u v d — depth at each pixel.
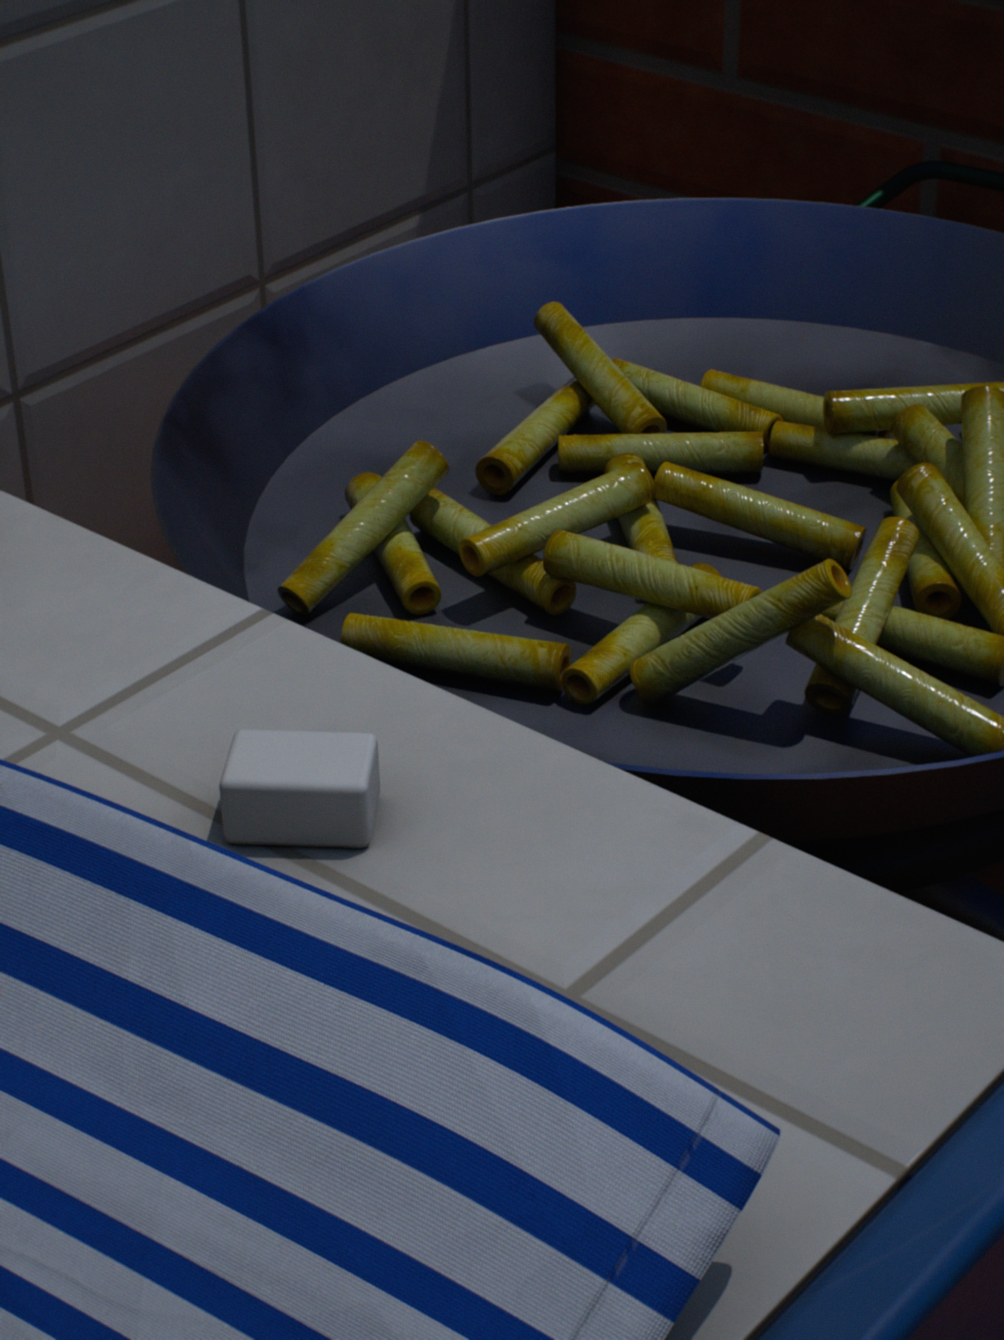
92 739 0.569
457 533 0.892
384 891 0.520
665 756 0.798
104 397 1.096
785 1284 0.426
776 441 0.950
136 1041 0.444
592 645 0.853
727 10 1.185
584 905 0.515
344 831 0.528
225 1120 0.429
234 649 0.601
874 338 1.044
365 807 0.525
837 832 0.760
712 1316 0.420
